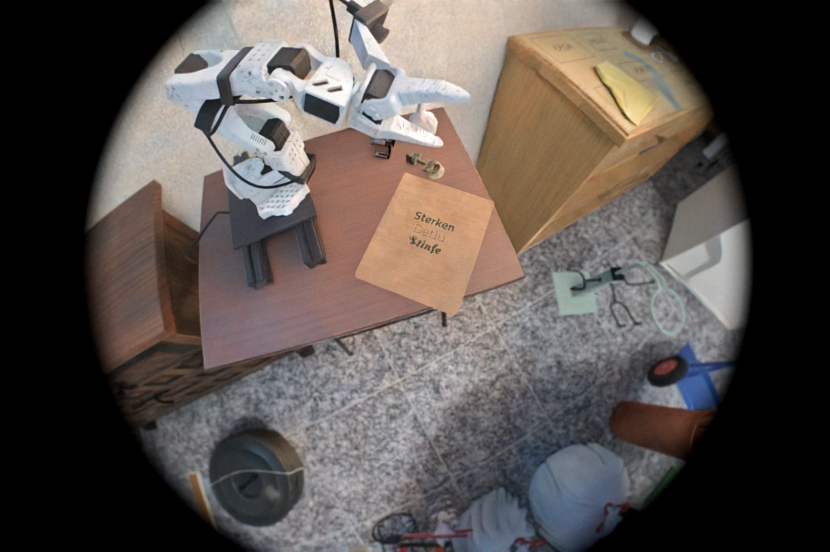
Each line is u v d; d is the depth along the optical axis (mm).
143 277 364
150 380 510
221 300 383
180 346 449
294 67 192
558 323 1092
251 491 772
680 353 1013
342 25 381
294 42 369
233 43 344
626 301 1117
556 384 1006
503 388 1008
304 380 1022
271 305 381
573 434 933
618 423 879
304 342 363
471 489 875
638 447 890
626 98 481
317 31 371
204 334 365
